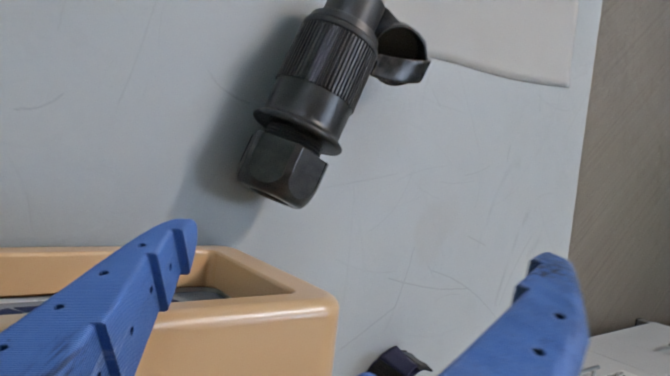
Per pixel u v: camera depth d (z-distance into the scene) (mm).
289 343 132
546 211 322
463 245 282
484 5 267
